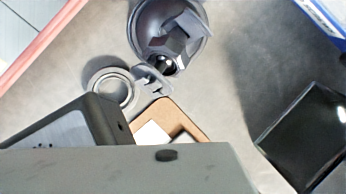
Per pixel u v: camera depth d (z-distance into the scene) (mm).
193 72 252
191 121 264
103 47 232
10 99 230
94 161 88
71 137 135
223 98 265
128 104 244
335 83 283
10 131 238
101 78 233
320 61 273
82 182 73
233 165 80
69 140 135
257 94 270
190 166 81
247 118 276
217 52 251
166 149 90
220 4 239
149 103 253
